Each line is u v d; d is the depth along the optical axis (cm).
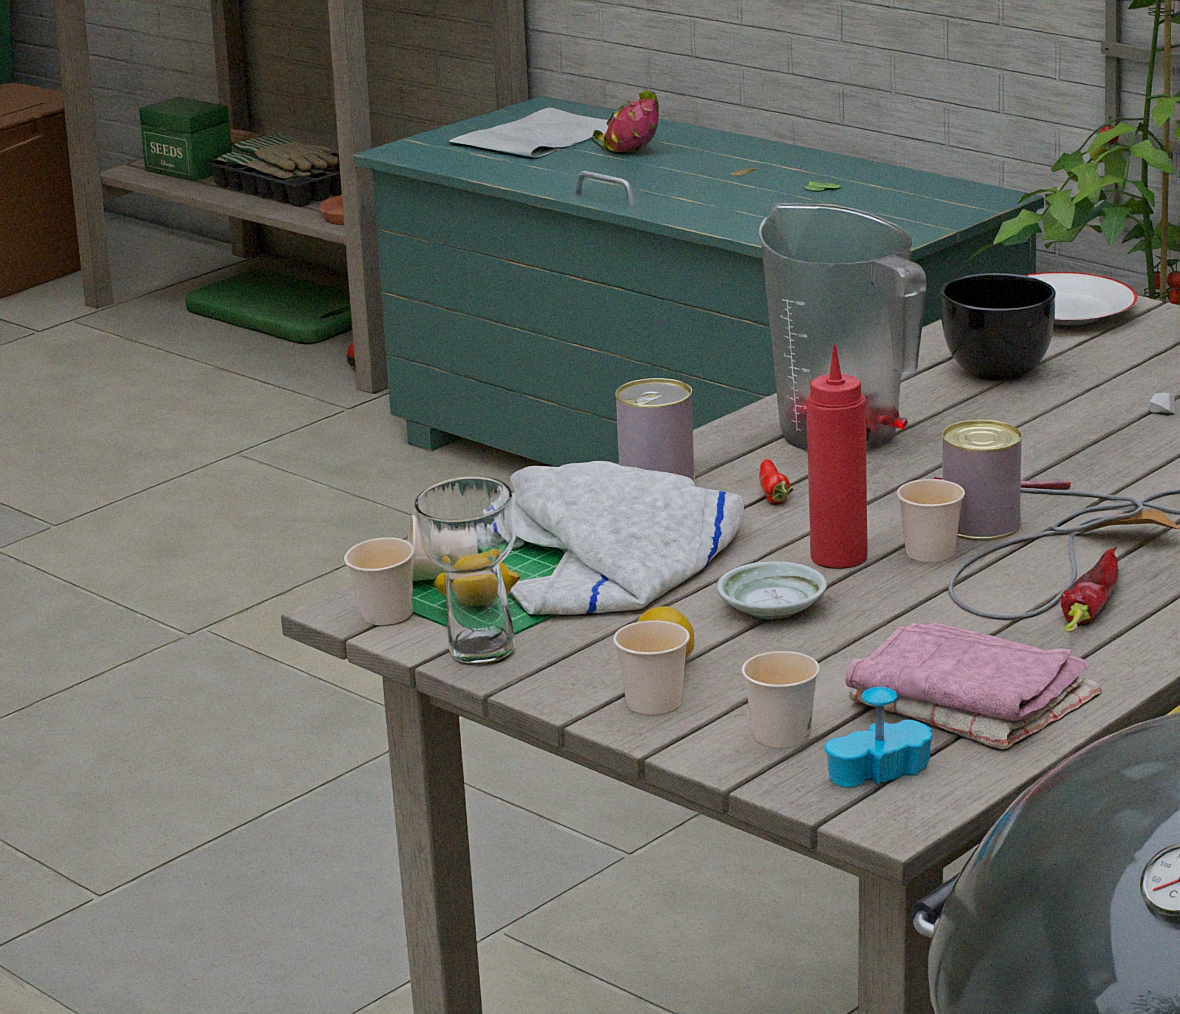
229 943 331.0
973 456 249.0
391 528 448.0
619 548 245.5
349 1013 315.7
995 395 286.4
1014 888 173.3
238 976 323.9
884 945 213.7
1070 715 219.1
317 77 560.7
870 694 209.1
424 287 465.7
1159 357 295.1
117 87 610.5
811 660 217.4
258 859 349.9
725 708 223.3
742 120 483.8
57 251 579.2
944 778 210.6
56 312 560.5
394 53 541.9
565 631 238.1
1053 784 180.9
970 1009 172.1
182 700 392.9
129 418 500.9
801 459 272.2
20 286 574.0
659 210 424.2
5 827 359.5
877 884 212.0
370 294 499.6
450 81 533.2
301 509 457.0
